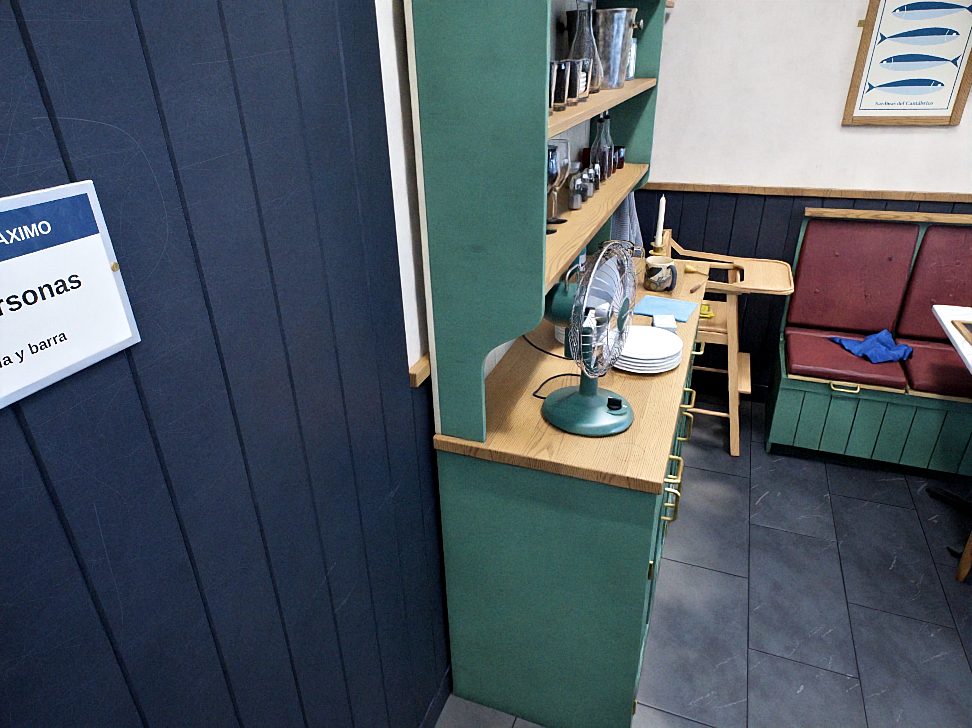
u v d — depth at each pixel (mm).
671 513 2536
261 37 797
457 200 1183
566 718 1718
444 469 1488
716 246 3027
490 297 1246
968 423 2514
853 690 1849
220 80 745
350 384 1107
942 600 2132
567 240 1509
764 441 2970
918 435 2600
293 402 961
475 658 1748
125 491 701
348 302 1064
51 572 635
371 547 1271
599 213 1733
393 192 1178
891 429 2628
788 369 2710
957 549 2285
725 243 3007
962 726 1755
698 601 2142
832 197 2771
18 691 623
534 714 1760
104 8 606
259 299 858
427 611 1611
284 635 1035
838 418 2685
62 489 632
